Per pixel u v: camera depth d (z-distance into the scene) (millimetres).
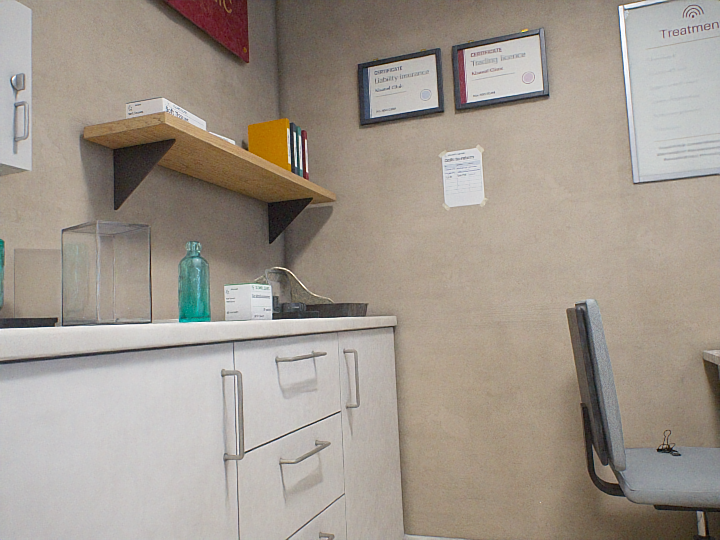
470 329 2176
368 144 2358
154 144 1495
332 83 2429
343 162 2390
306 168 2211
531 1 2177
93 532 827
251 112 2274
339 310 2009
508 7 2204
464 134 2230
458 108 2222
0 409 709
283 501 1347
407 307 2262
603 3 2091
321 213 2408
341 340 1749
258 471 1254
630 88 2035
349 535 1697
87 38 1503
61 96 1411
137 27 1687
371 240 2328
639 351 1982
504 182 2168
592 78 2088
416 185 2280
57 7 1419
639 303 1991
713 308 1917
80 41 1480
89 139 1453
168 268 1738
